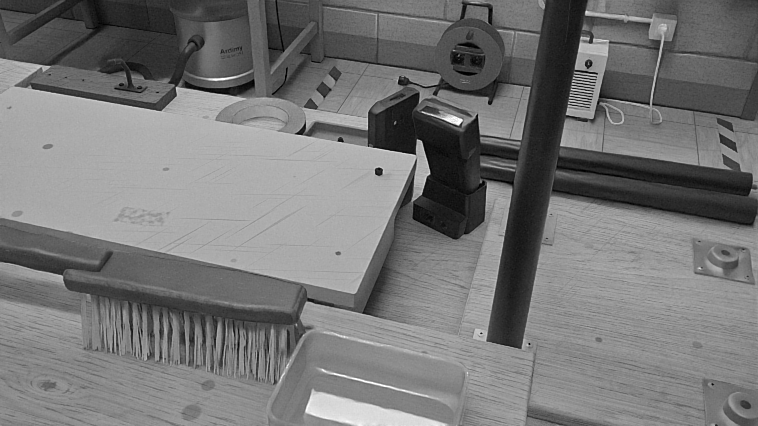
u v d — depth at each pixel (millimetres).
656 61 2546
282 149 783
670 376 673
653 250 814
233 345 489
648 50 2532
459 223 835
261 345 486
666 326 723
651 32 2447
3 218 683
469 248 839
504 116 2562
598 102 2572
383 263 816
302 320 540
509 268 601
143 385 490
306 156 773
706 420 634
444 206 859
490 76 2596
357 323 538
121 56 2879
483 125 2511
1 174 738
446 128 758
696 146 2428
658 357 691
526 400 486
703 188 923
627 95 2647
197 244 658
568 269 787
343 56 2880
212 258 643
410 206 900
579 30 477
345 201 712
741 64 2471
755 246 822
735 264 788
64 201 704
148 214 691
